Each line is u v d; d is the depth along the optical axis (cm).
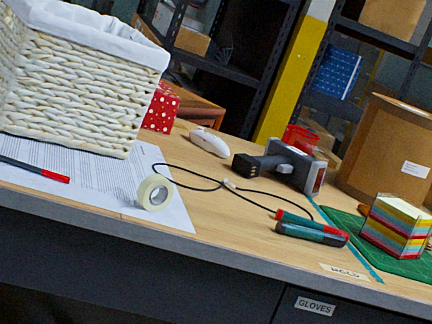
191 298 110.0
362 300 111.6
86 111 118.6
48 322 163.2
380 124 164.0
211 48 363.9
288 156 154.9
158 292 108.5
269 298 112.8
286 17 296.9
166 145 148.3
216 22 432.3
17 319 161.6
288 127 169.1
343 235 127.2
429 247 144.9
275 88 300.9
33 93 113.5
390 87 563.3
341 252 122.8
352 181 168.0
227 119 345.7
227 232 110.3
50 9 133.1
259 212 127.2
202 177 135.1
